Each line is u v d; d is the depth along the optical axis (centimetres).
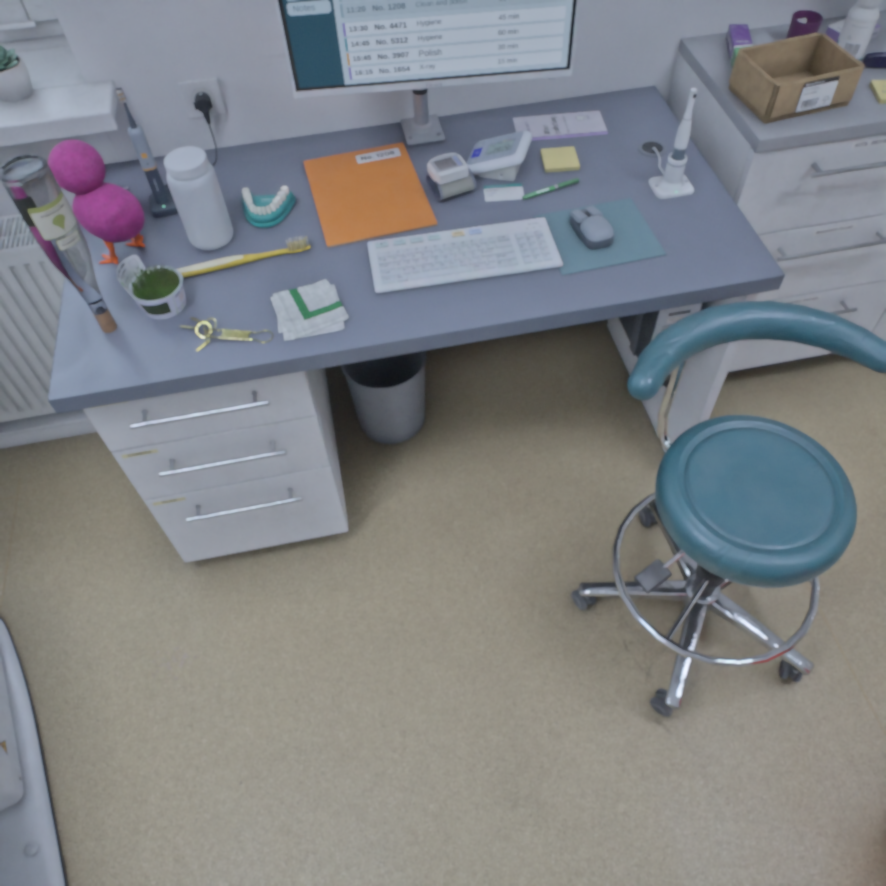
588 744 170.8
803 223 179.3
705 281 148.9
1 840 159.4
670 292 147.4
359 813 164.0
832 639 183.1
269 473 171.0
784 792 163.8
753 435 148.7
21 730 172.6
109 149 175.8
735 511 139.2
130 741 174.3
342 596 193.6
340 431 224.4
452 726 174.0
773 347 215.4
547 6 138.0
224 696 179.6
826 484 141.6
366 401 205.2
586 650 183.4
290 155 177.8
